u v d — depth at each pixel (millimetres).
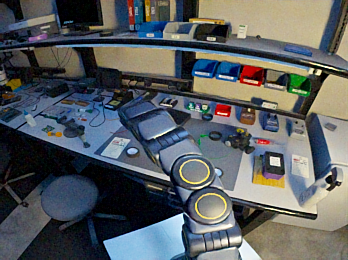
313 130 1067
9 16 1361
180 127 284
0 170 1090
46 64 1707
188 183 240
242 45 635
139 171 764
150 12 768
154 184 871
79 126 877
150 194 980
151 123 289
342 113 1078
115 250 504
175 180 242
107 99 1247
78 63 1564
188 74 1218
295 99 1156
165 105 1162
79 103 1177
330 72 536
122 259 481
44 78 1630
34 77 1675
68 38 857
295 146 884
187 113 1047
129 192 1493
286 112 1087
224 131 975
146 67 1382
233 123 1035
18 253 968
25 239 1071
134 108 335
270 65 1063
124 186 1540
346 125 979
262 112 1133
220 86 1297
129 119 315
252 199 654
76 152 843
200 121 1043
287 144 897
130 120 303
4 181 1321
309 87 845
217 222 222
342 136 891
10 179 1433
